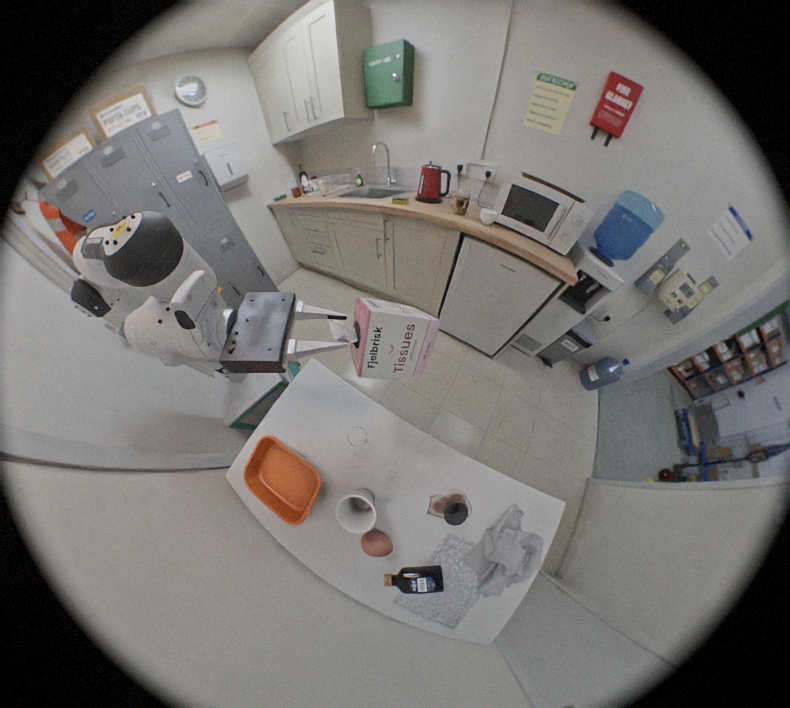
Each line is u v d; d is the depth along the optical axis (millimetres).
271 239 1378
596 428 994
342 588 207
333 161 1011
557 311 882
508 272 713
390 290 1386
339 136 786
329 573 226
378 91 396
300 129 595
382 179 1035
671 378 1185
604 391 1131
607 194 369
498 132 459
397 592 209
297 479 335
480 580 205
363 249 1155
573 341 983
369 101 461
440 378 1246
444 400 1168
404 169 900
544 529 260
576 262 626
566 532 631
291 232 1372
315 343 216
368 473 358
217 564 108
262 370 184
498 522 289
